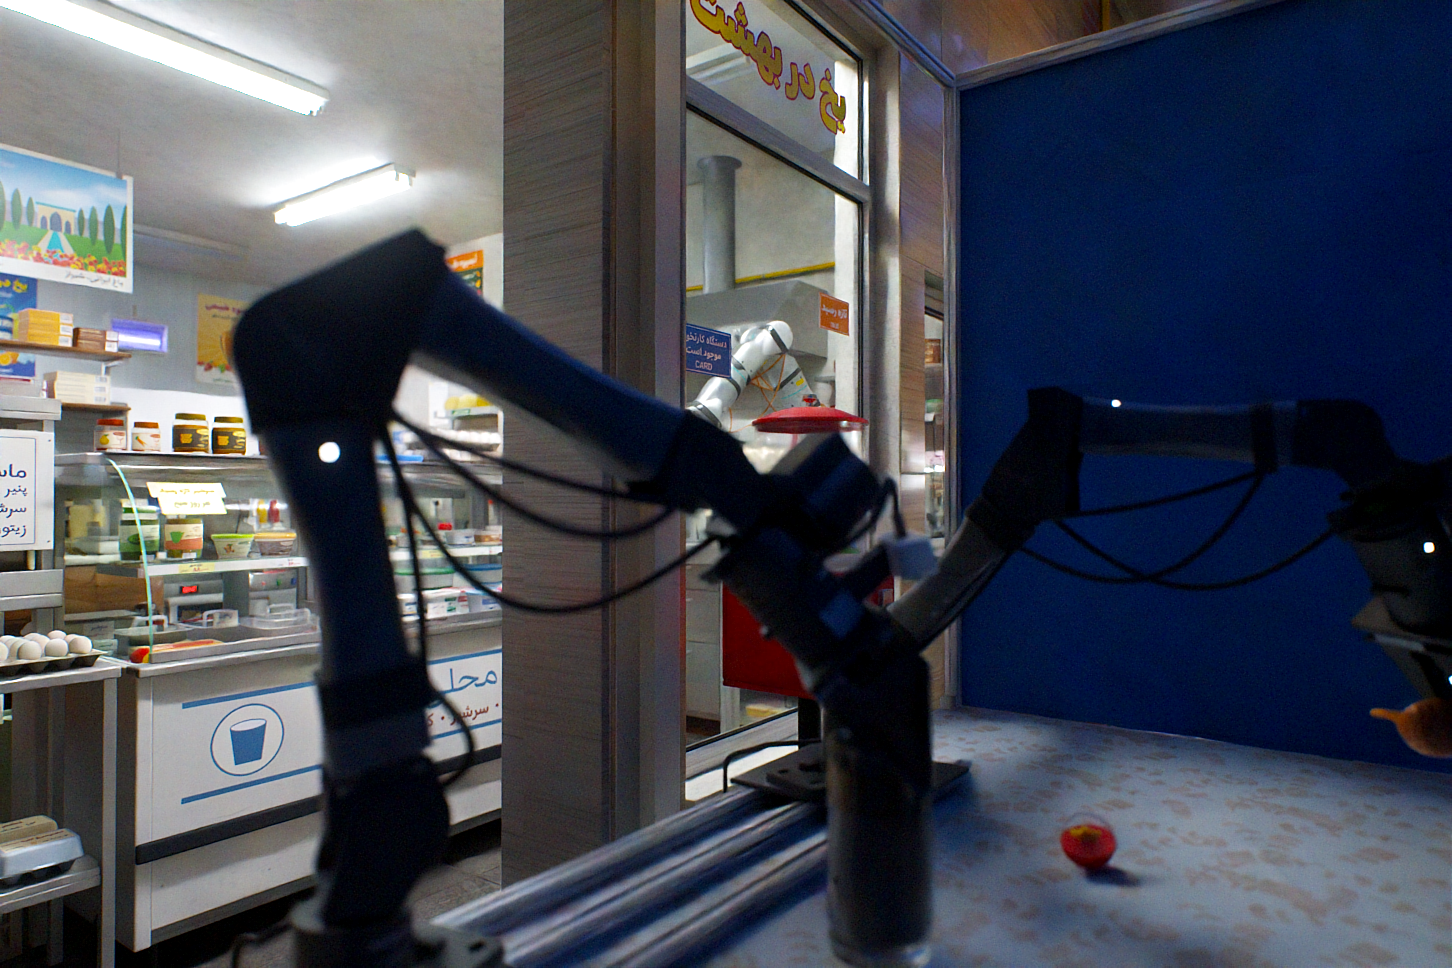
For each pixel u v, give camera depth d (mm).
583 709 1561
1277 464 754
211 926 2404
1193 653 1224
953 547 892
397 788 492
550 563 1612
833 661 609
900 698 610
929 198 2656
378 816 488
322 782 528
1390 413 1097
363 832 484
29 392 3824
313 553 481
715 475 590
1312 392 1140
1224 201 1205
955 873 779
